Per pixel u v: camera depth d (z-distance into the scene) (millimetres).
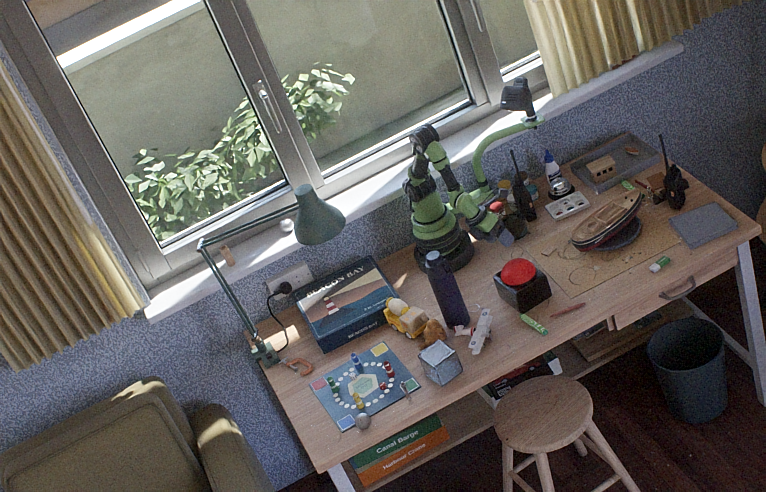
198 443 3584
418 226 3499
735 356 3954
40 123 3127
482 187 3556
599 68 3649
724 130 4011
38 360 3409
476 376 3181
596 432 3424
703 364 3868
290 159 3521
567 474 3800
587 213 3570
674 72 3812
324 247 3651
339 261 3698
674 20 3651
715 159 4061
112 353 3558
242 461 3453
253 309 3666
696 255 3268
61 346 3419
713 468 3628
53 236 3245
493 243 3605
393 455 3772
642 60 3695
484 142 3468
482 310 3307
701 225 3346
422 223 3498
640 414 3895
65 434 3410
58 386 3546
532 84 3703
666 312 3958
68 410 3599
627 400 3962
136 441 3391
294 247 3542
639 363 4075
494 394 3816
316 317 3503
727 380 3885
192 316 3599
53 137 3162
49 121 3214
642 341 3906
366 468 3758
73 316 3375
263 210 3572
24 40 3059
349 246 3683
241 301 3638
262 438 3930
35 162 3115
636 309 3293
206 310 3606
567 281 3355
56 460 3357
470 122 3714
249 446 3681
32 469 3354
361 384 3299
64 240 3270
